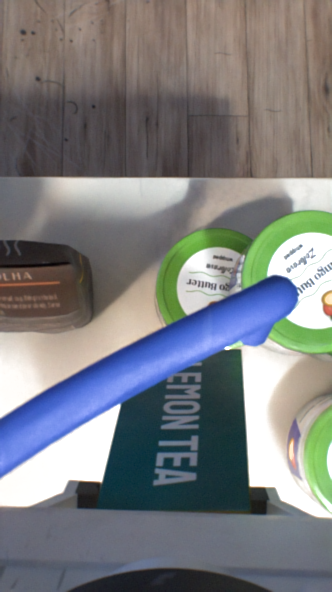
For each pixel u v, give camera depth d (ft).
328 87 4.465
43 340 1.700
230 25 4.502
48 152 4.292
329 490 1.453
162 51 4.445
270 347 1.403
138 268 1.743
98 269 1.737
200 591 0.401
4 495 1.634
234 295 0.233
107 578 0.424
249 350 1.723
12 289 1.273
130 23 4.466
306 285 1.291
